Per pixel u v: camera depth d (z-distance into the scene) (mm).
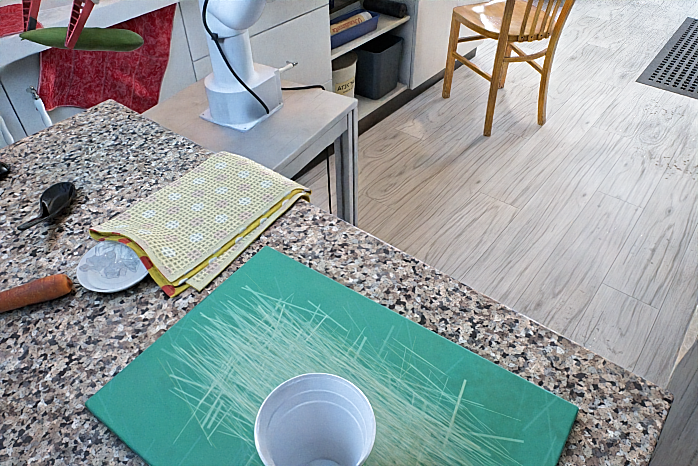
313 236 642
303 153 974
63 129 856
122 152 797
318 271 597
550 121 2434
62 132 849
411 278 585
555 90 2666
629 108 2514
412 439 431
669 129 2363
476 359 488
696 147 2247
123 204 700
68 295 579
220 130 1002
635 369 1428
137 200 705
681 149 2238
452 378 474
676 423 894
